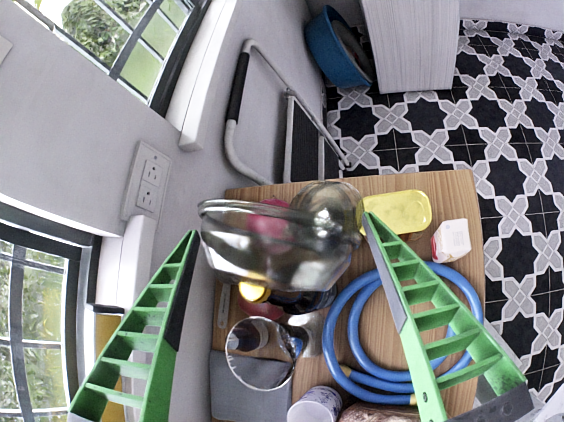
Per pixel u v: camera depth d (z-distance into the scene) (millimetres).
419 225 327
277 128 861
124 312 284
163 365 83
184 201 446
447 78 1250
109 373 80
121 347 89
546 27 1010
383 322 379
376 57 1213
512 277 959
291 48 1068
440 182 406
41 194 210
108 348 82
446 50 1060
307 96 1244
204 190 501
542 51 1106
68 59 224
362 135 1470
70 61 228
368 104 1513
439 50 1073
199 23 562
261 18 781
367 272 385
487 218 1091
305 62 1270
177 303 105
